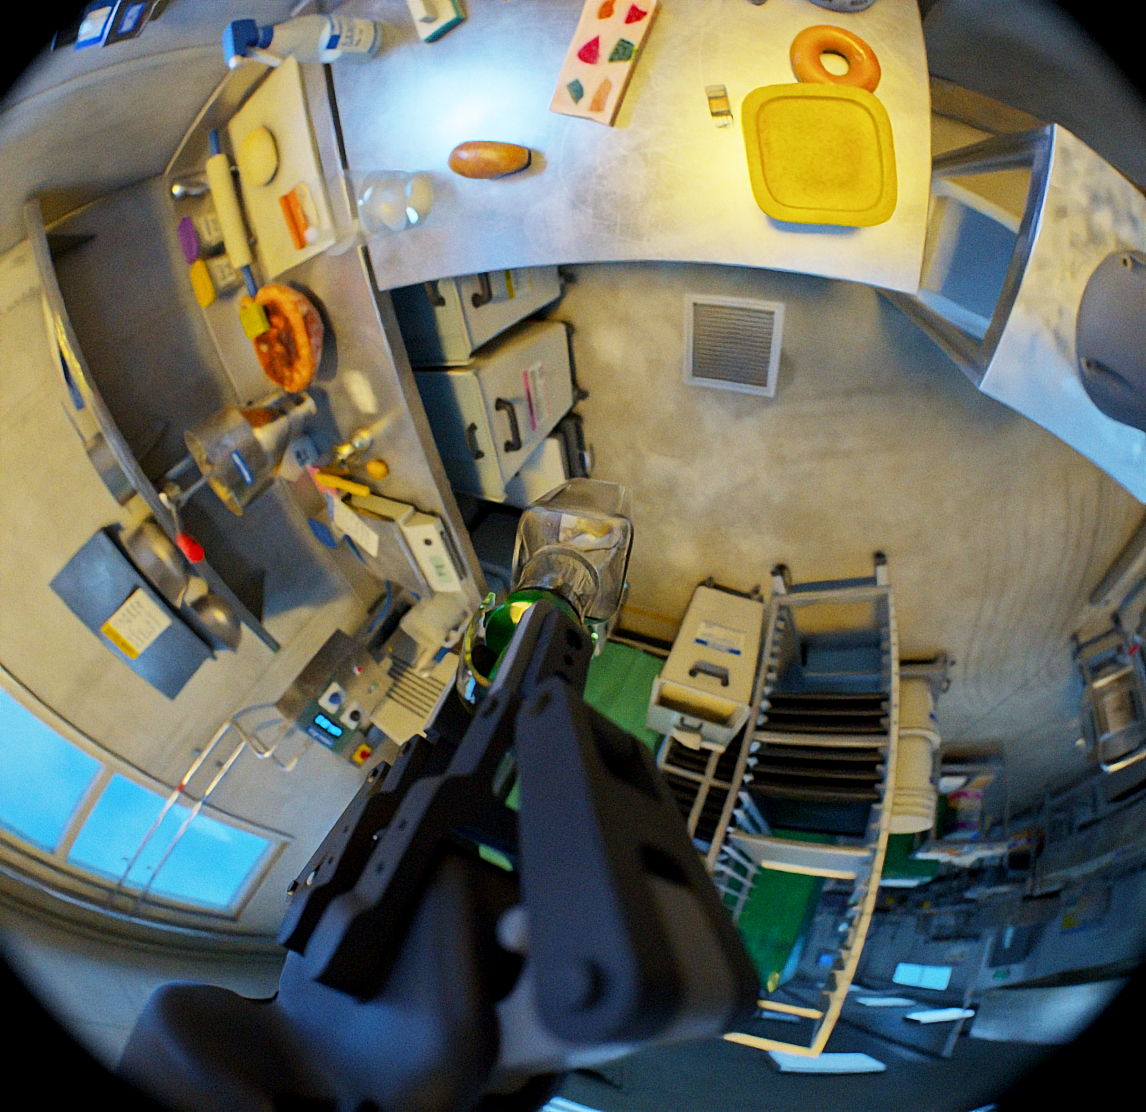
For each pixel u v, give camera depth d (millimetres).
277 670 1259
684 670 1586
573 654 102
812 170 209
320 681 1070
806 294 1008
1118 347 148
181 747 867
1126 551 678
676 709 1996
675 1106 756
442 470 959
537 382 1268
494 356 1066
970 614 1349
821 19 139
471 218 458
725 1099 799
